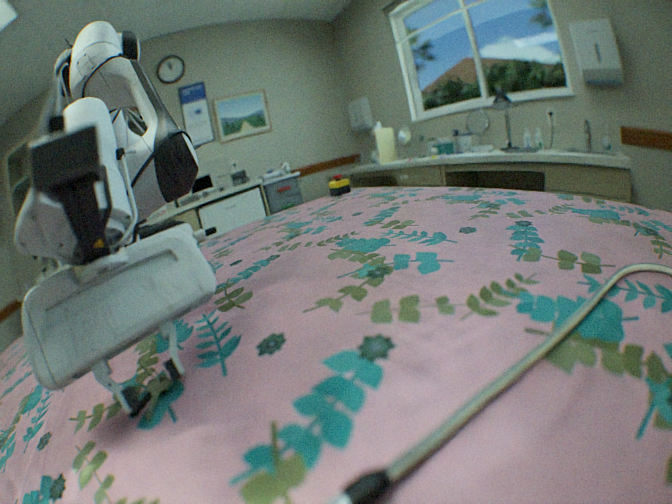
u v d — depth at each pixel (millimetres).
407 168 1751
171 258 192
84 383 166
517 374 109
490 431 92
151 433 119
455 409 111
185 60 1718
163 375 171
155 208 263
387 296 235
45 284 92
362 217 555
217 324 256
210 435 122
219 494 85
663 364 52
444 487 76
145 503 69
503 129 1438
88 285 127
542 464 64
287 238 542
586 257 183
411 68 1977
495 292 192
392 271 280
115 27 967
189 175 270
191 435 121
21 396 109
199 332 246
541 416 85
